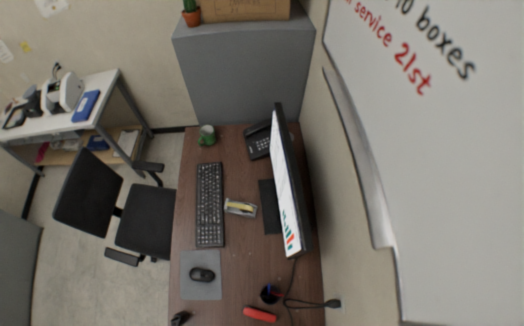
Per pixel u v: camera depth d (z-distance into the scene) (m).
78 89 1.323
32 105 1.228
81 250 1.614
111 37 1.254
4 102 1.518
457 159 0.210
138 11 1.124
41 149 1.990
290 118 1.300
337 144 0.720
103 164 1.164
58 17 1.029
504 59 0.113
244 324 0.756
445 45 0.204
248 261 0.905
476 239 0.161
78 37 1.201
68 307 1.315
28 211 1.814
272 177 1.112
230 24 0.852
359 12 0.429
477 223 0.164
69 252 1.599
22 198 1.753
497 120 0.138
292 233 0.682
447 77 0.214
